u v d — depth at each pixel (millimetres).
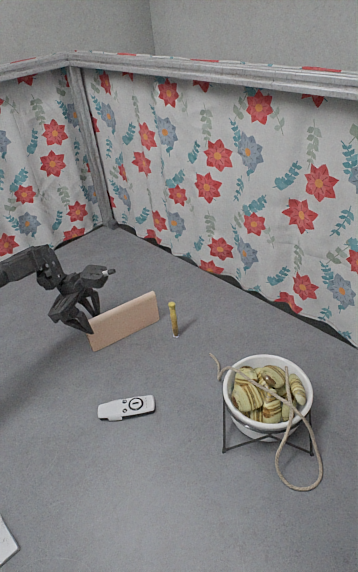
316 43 993
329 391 801
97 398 837
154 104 969
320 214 787
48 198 1243
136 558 599
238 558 587
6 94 1014
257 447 722
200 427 764
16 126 1066
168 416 789
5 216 1162
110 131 1177
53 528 642
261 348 907
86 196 1329
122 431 771
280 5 1005
